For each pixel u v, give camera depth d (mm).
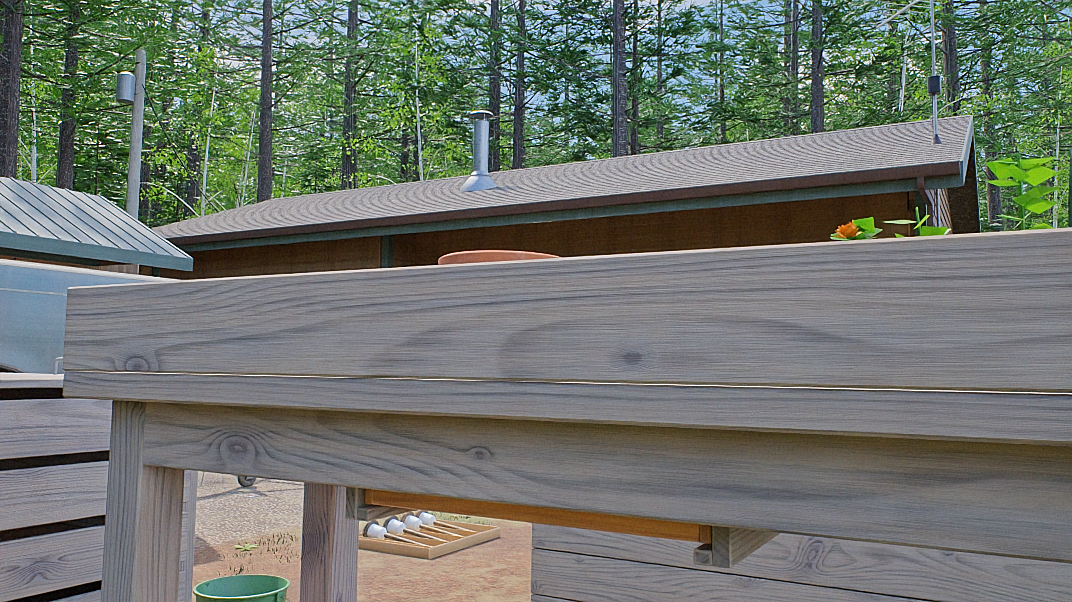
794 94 26814
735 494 751
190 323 1061
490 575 3525
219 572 3512
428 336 877
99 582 2075
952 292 639
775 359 700
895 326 657
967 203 12220
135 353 1109
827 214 8478
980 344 627
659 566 2513
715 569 2430
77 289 1183
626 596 2556
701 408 729
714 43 22928
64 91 16821
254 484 6117
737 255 723
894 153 8223
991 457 656
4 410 1564
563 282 804
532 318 817
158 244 10194
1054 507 633
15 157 13821
